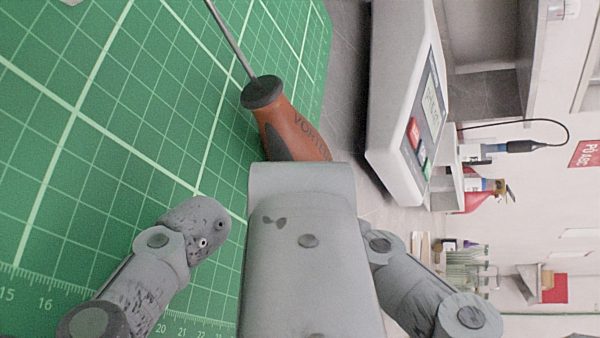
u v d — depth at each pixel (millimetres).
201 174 132
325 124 246
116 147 100
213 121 139
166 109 118
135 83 107
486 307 77
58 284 82
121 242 100
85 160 91
